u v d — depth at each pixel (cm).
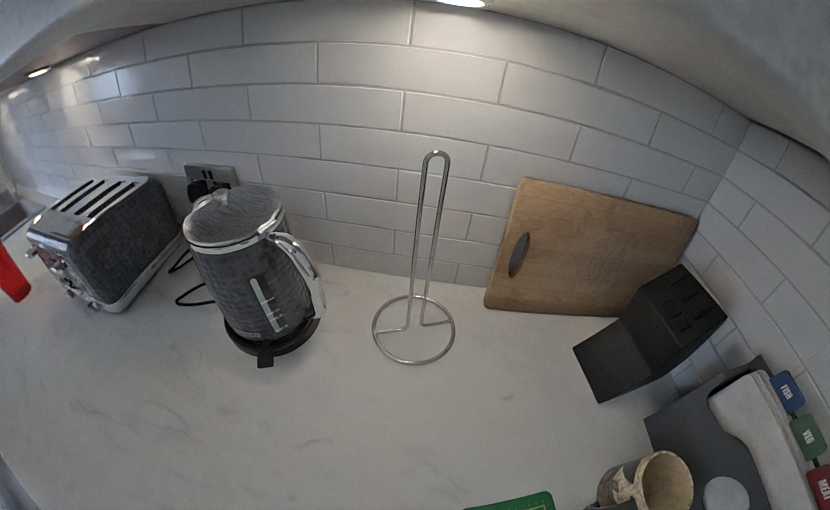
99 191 32.4
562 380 40.4
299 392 33.0
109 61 26.2
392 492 24.5
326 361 38.0
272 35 28.7
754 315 26.6
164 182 43.8
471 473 27.6
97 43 21.1
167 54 28.1
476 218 45.9
